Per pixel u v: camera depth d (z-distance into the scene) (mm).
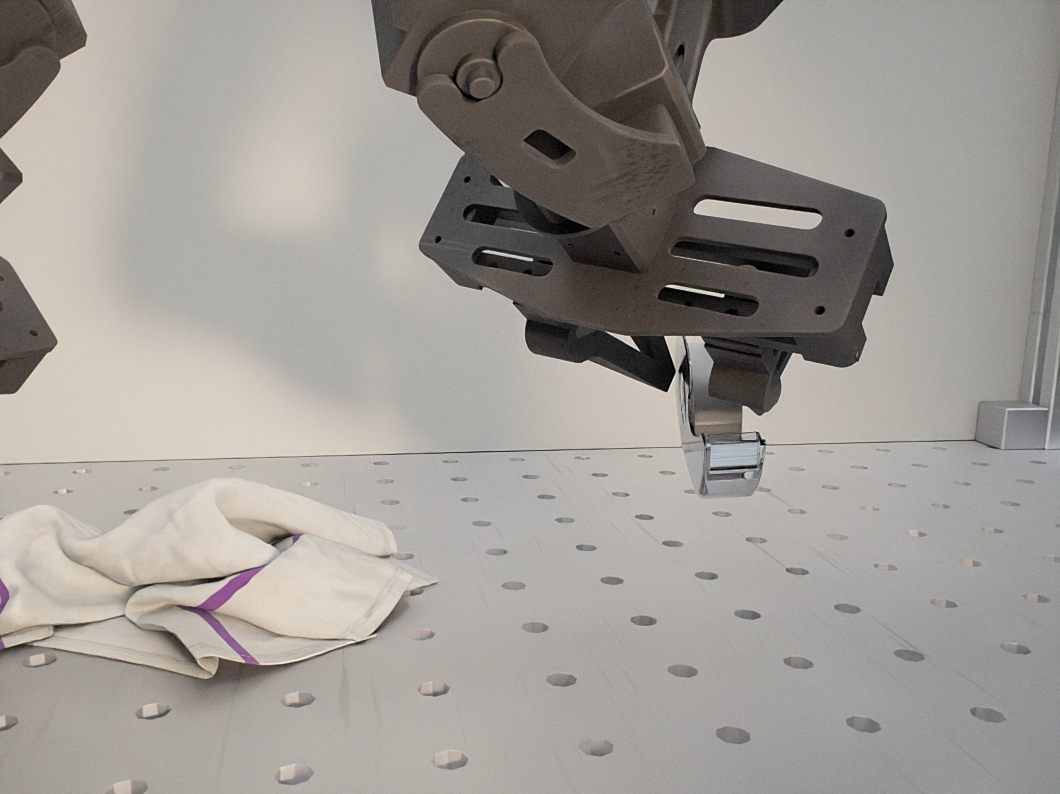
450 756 343
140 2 669
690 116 247
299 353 732
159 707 372
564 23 205
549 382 775
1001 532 610
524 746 346
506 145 224
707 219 293
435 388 757
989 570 537
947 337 839
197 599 419
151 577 440
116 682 386
